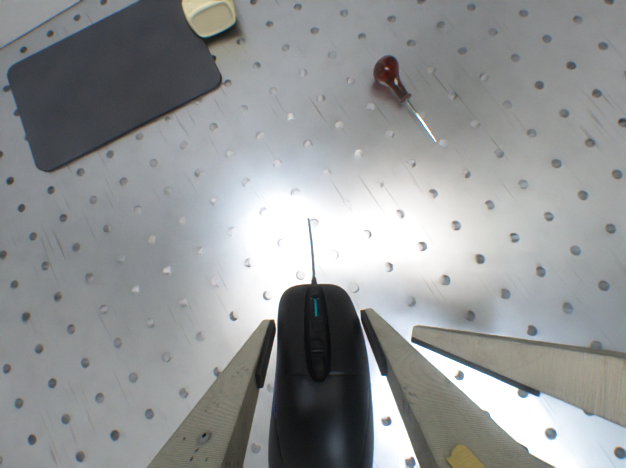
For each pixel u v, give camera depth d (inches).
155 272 12.35
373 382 10.95
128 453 11.30
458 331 2.93
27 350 12.29
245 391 2.70
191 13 12.30
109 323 12.17
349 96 12.85
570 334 10.63
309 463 2.98
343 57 13.17
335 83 13.00
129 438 11.38
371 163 12.28
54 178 13.46
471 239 11.45
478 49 12.67
